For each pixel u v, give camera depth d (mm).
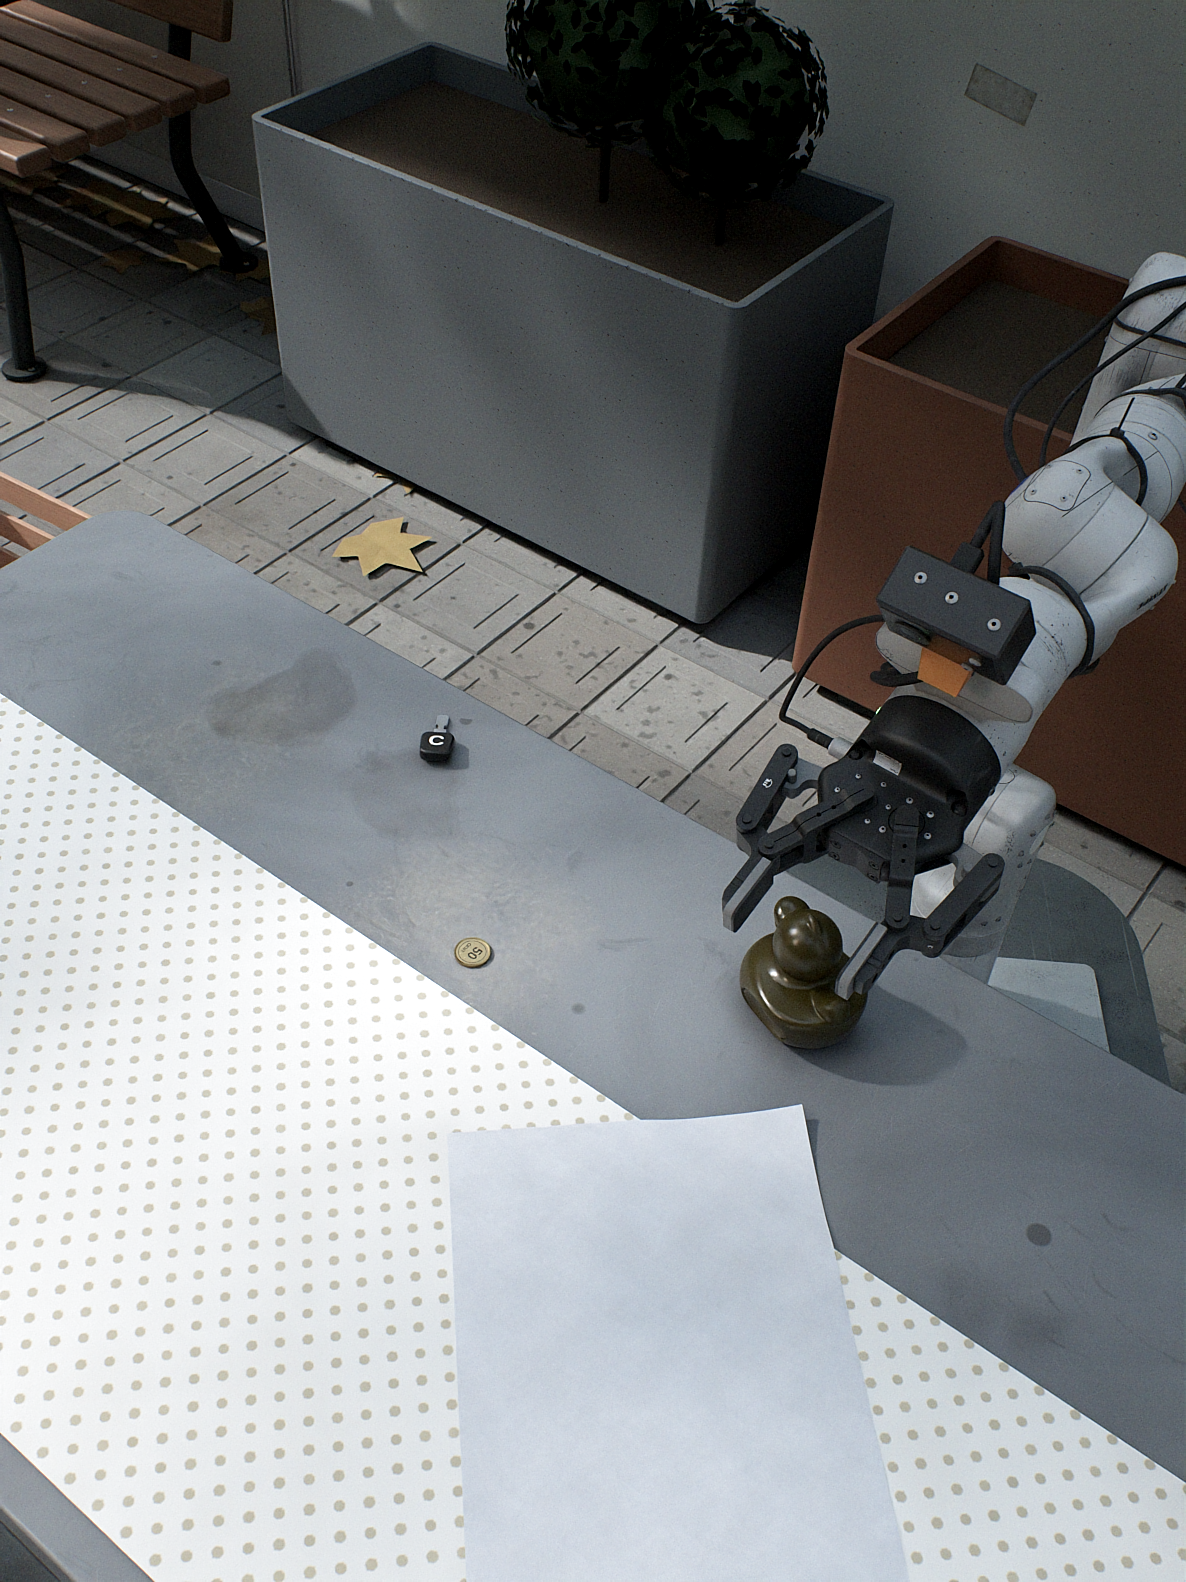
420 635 2401
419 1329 847
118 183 3440
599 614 2458
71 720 1174
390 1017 990
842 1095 964
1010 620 720
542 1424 812
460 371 2399
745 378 2113
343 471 2699
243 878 1067
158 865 1073
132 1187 900
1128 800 2067
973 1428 819
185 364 2929
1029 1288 879
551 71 2123
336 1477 790
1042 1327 863
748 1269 877
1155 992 1966
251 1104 942
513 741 1175
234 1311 850
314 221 2411
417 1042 978
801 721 2294
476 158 2425
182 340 2985
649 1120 944
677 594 2380
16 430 2752
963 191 2289
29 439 2735
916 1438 815
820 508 2115
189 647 1237
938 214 2334
